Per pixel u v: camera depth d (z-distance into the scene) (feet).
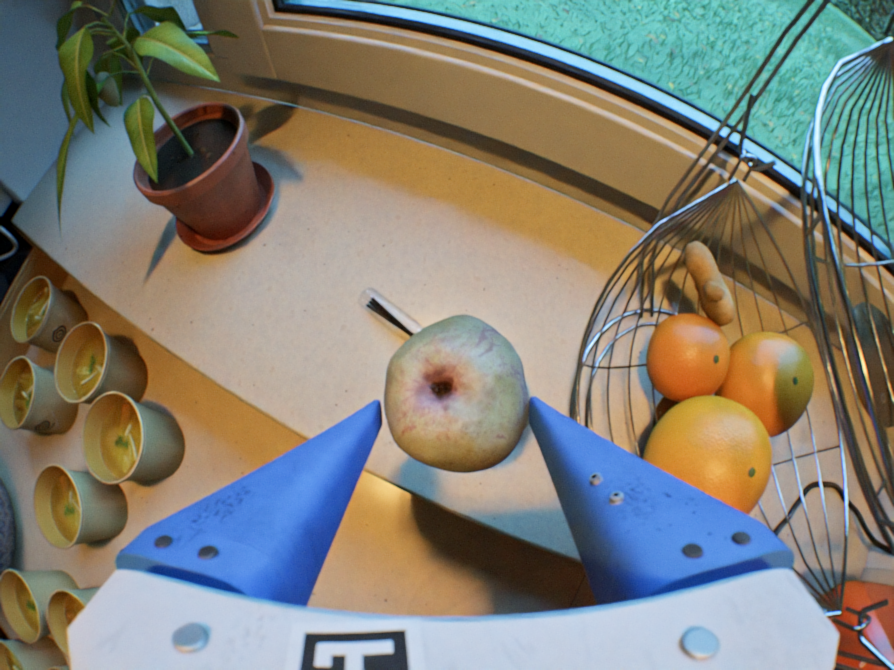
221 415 1.392
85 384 1.182
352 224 1.234
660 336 0.858
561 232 1.253
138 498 1.248
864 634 0.409
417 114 1.249
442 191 1.289
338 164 1.319
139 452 1.030
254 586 0.206
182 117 0.982
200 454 1.335
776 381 0.726
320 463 0.380
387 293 1.157
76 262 1.165
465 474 0.996
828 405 1.079
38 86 1.070
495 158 1.293
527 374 1.091
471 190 1.295
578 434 0.438
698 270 0.815
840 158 0.386
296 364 1.075
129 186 1.289
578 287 1.188
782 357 0.738
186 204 0.938
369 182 1.294
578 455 0.384
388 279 1.172
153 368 1.436
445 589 1.222
